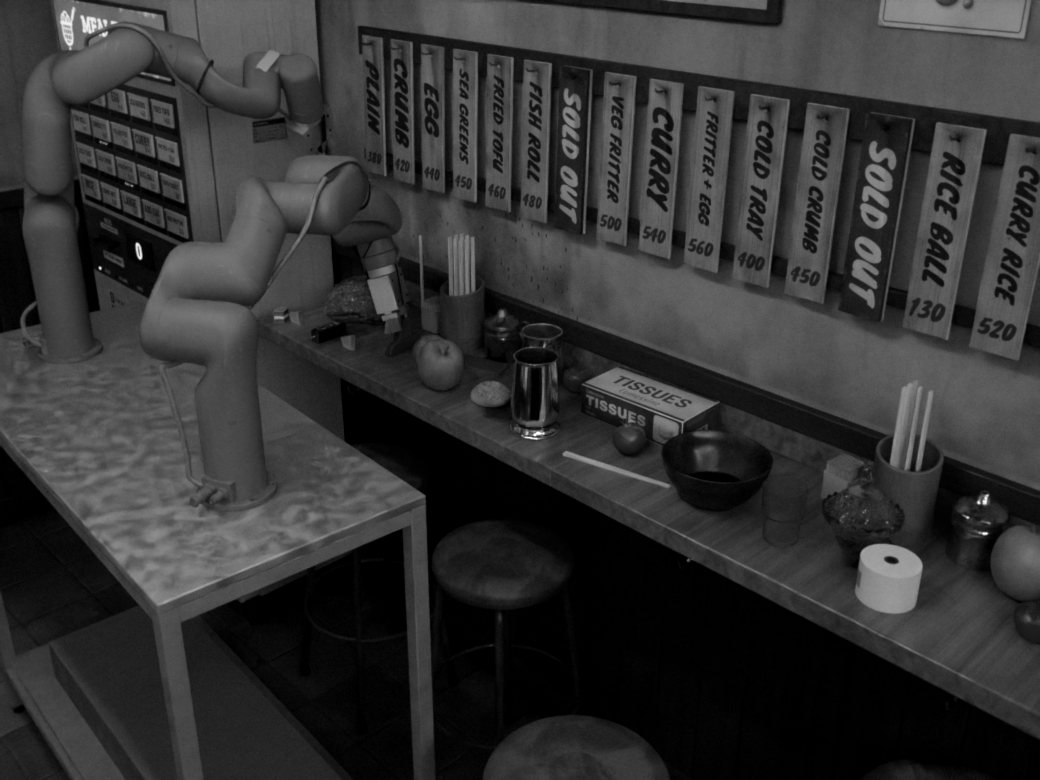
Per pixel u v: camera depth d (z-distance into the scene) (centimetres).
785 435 184.7
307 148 229.9
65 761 227.8
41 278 212.4
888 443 163.8
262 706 226.5
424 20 226.0
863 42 157.1
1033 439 154.7
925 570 155.2
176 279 163.5
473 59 214.7
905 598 144.9
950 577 153.6
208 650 243.1
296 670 275.4
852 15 157.2
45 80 203.8
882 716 188.1
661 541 167.2
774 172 170.8
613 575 230.4
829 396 178.1
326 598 303.5
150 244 264.1
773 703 206.3
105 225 281.8
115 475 176.5
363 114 250.6
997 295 149.7
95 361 219.2
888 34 154.0
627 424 185.6
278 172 254.9
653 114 185.4
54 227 208.2
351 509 167.1
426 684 185.1
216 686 232.1
